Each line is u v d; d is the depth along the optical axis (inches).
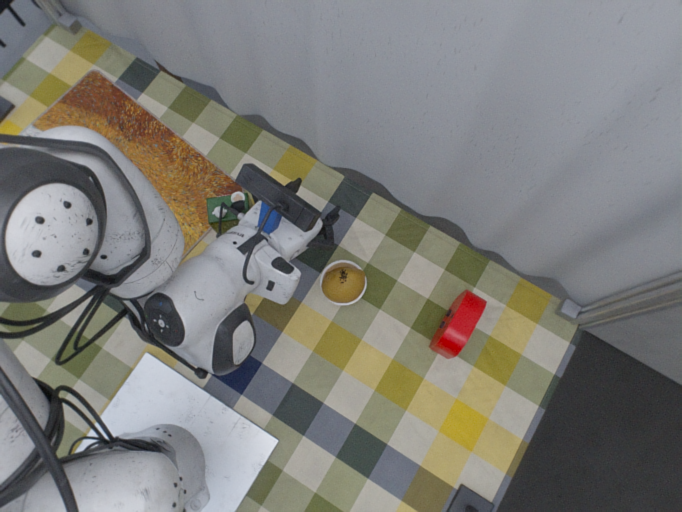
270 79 32.87
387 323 35.48
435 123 26.61
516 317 35.67
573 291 35.37
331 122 32.48
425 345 35.09
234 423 33.21
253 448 32.81
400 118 28.81
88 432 33.38
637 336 60.00
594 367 66.36
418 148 29.79
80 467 19.14
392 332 35.31
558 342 35.23
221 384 34.27
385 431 33.56
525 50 19.46
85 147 15.75
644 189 21.97
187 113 39.76
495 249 36.46
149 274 19.57
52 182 12.51
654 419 64.68
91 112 39.59
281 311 35.64
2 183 11.64
